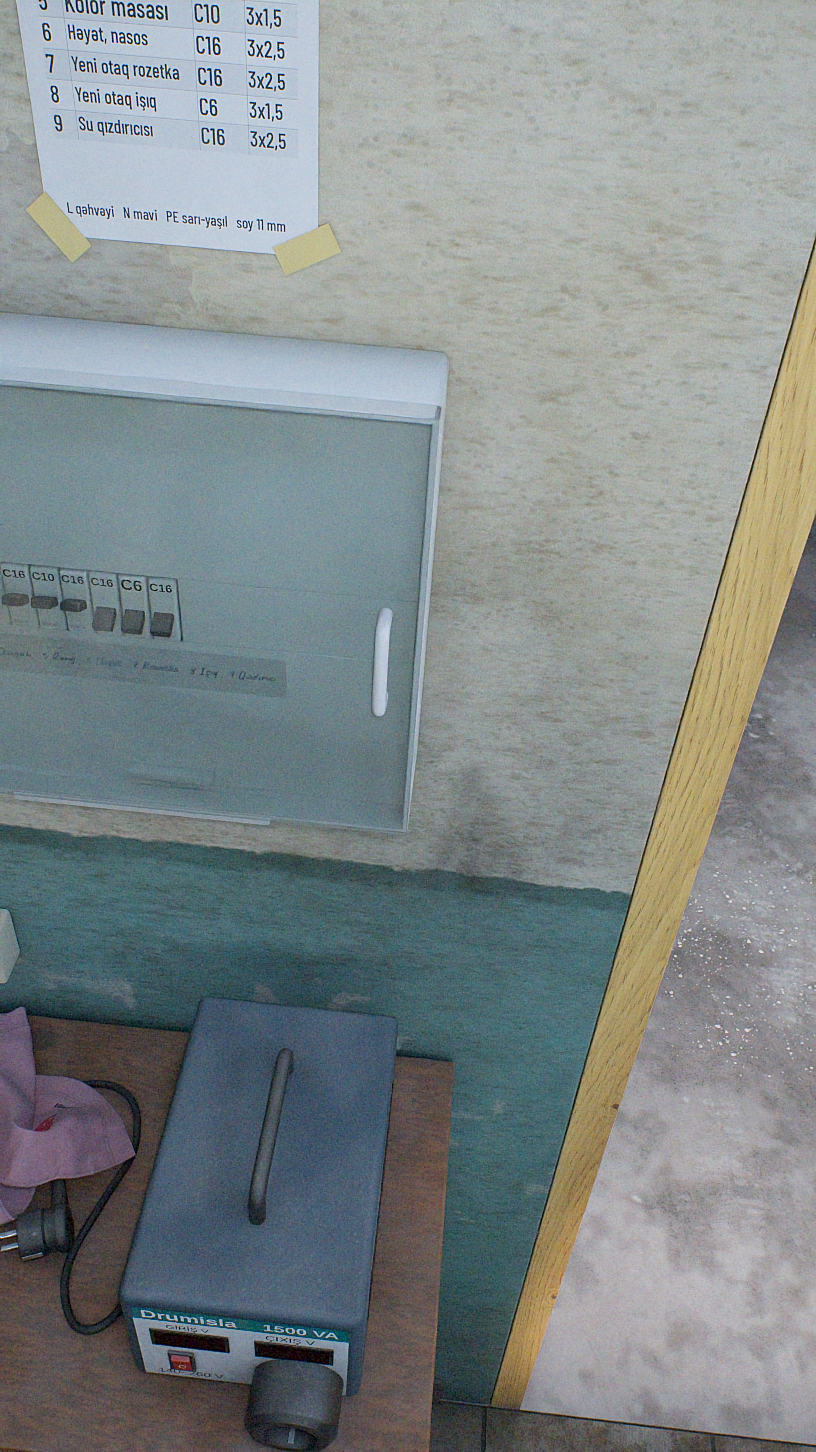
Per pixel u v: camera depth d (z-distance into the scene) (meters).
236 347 0.618
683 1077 2.073
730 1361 1.699
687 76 0.536
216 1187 0.812
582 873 0.896
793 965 2.289
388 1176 0.975
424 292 0.612
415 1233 0.938
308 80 0.550
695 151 0.556
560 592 0.728
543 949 0.960
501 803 0.854
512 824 0.867
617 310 0.609
